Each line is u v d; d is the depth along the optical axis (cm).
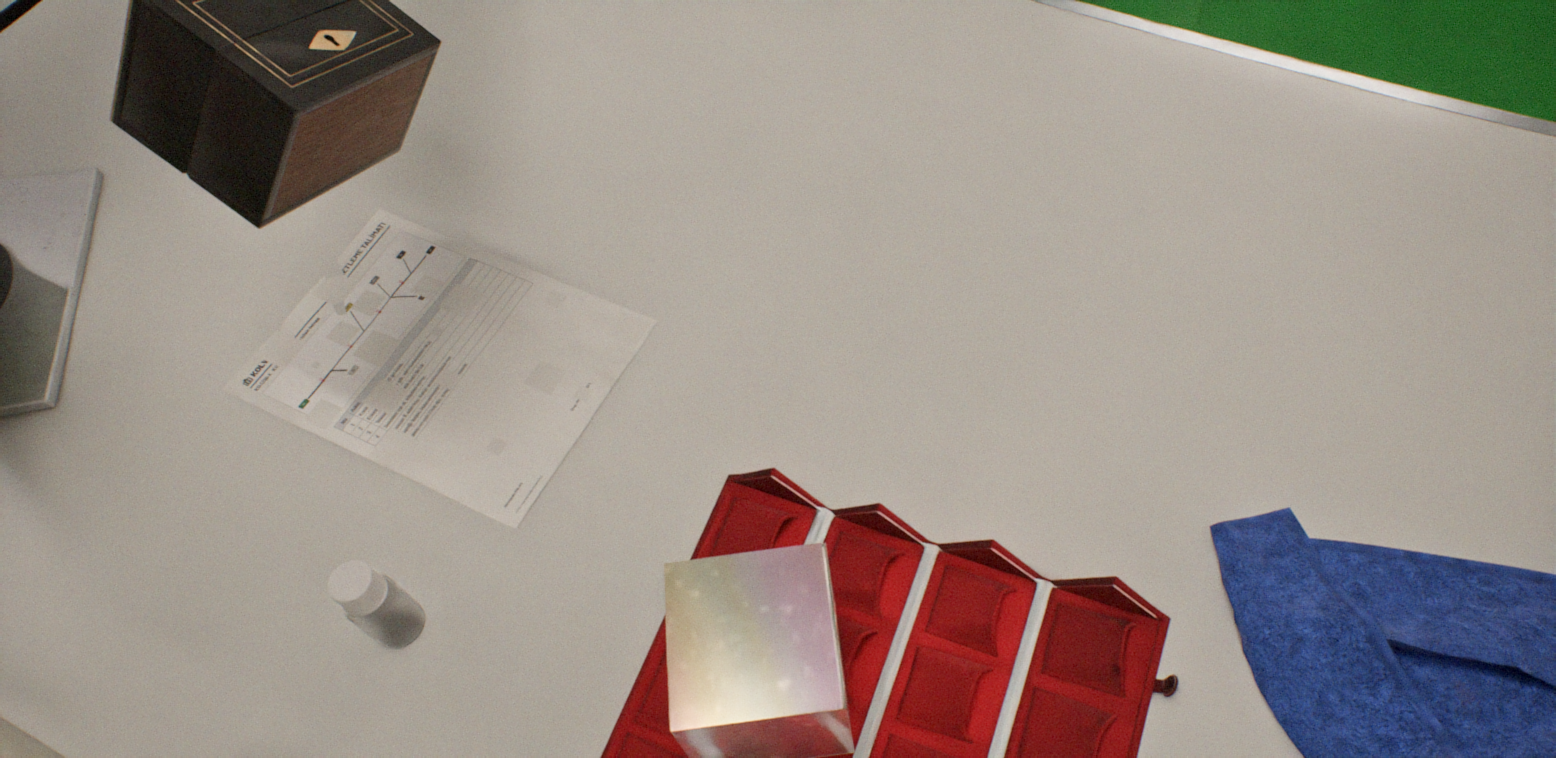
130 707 83.0
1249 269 92.4
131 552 89.3
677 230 100.3
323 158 71.4
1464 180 94.6
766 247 98.4
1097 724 73.8
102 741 81.9
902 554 82.0
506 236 101.8
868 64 108.1
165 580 87.8
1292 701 74.3
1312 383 86.7
